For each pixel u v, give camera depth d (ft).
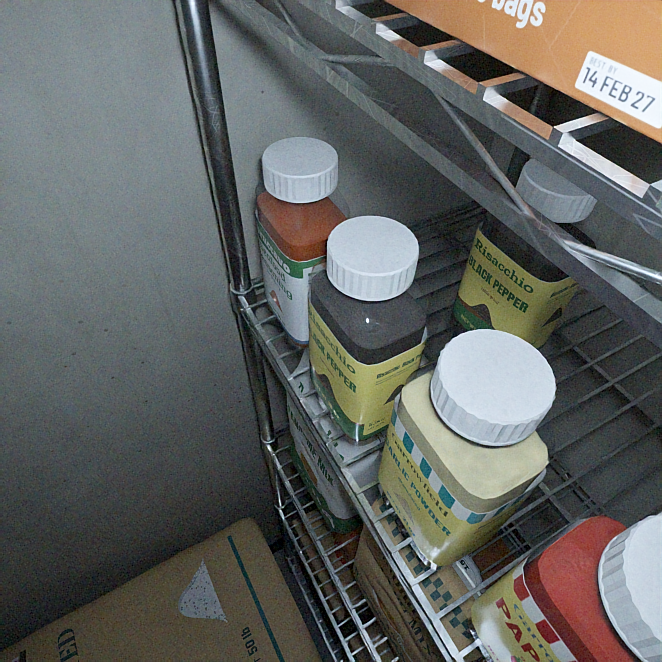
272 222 1.407
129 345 2.221
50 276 1.790
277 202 1.453
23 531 2.817
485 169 2.606
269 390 3.079
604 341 2.331
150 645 3.248
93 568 3.576
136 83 1.487
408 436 1.033
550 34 0.414
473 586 1.512
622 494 2.598
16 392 2.086
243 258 1.783
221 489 3.720
